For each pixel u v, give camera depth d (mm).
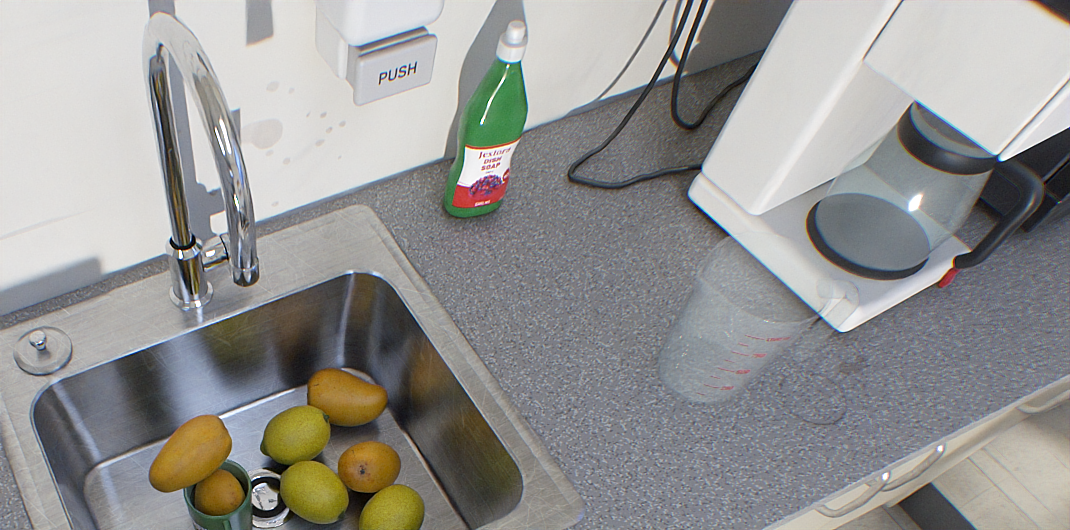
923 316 908
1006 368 874
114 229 883
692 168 1003
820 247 892
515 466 823
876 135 904
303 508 929
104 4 680
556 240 962
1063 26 609
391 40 739
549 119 1057
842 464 818
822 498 800
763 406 851
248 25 755
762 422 842
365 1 686
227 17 739
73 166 795
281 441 958
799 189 914
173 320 902
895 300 875
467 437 894
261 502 986
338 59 762
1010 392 859
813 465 817
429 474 1008
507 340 892
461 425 897
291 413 963
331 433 1037
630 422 842
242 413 1051
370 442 941
